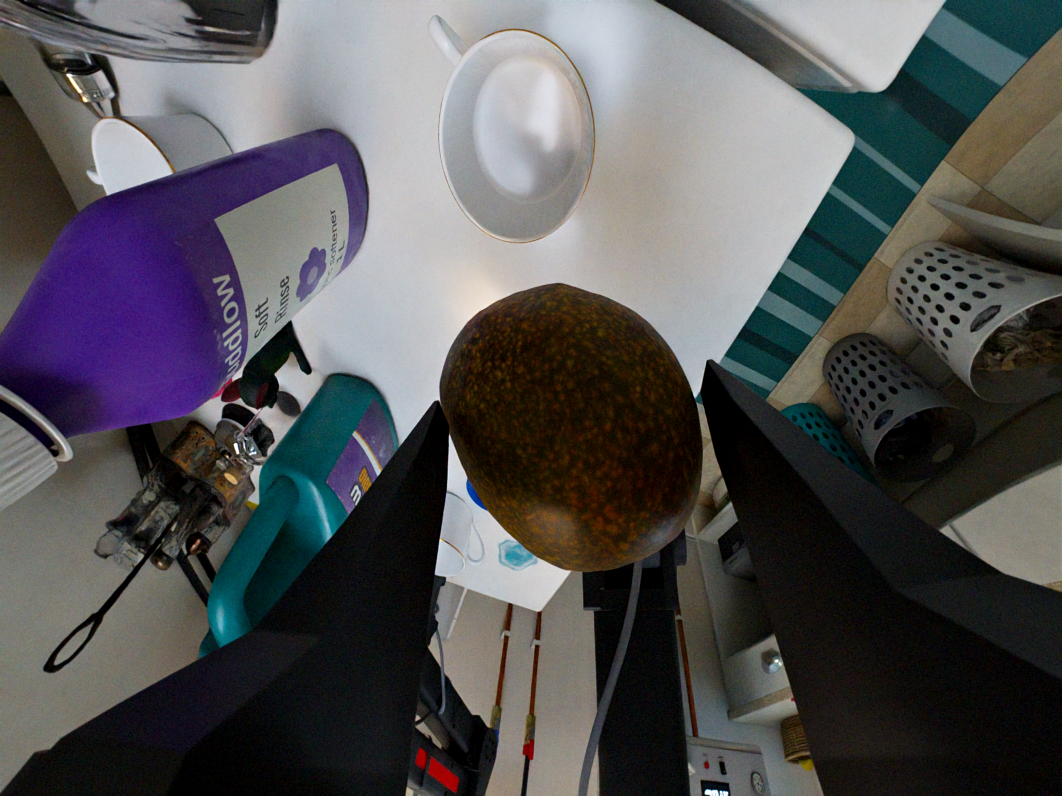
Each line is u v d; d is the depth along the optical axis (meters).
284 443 0.287
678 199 0.226
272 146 0.177
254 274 0.157
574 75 0.152
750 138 0.199
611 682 0.176
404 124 0.224
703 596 1.556
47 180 0.310
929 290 0.914
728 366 1.382
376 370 0.349
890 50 0.161
